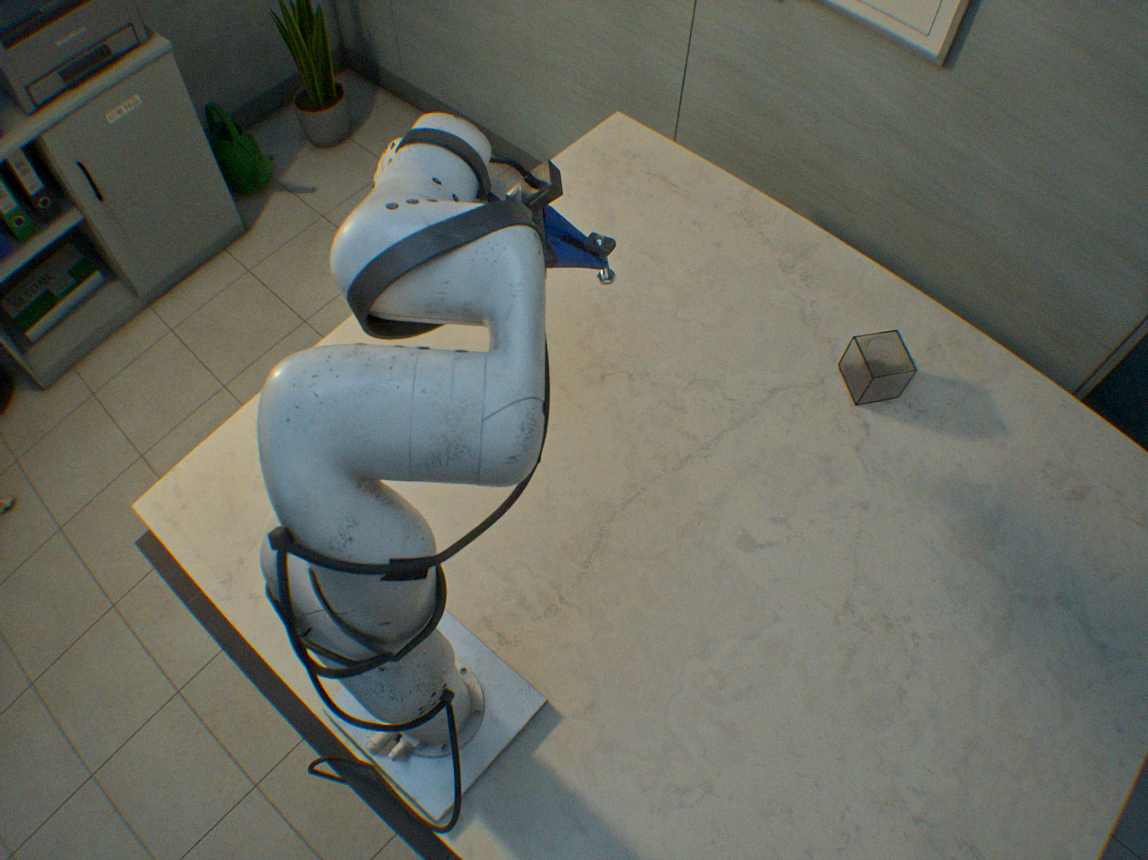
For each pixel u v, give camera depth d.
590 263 0.928
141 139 1.833
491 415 0.451
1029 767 0.896
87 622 1.746
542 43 2.001
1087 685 0.947
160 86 1.778
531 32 1.998
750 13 1.503
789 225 1.335
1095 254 1.313
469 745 0.896
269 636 0.966
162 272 2.169
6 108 1.611
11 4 1.539
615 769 0.901
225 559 1.014
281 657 0.953
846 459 1.112
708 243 1.307
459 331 1.205
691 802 0.883
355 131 2.606
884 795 0.885
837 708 0.939
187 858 1.497
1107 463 1.118
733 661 0.967
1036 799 0.875
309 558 0.446
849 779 0.895
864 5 1.300
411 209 0.492
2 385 2.071
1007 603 1.007
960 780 0.891
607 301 1.240
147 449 1.985
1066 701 0.937
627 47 1.809
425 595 0.529
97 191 1.784
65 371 2.095
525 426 0.457
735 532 1.053
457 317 0.515
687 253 1.294
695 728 0.926
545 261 0.598
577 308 1.231
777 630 0.988
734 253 1.297
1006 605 1.005
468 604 0.997
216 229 2.239
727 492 1.082
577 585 1.013
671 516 1.063
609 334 1.208
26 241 1.833
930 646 0.978
